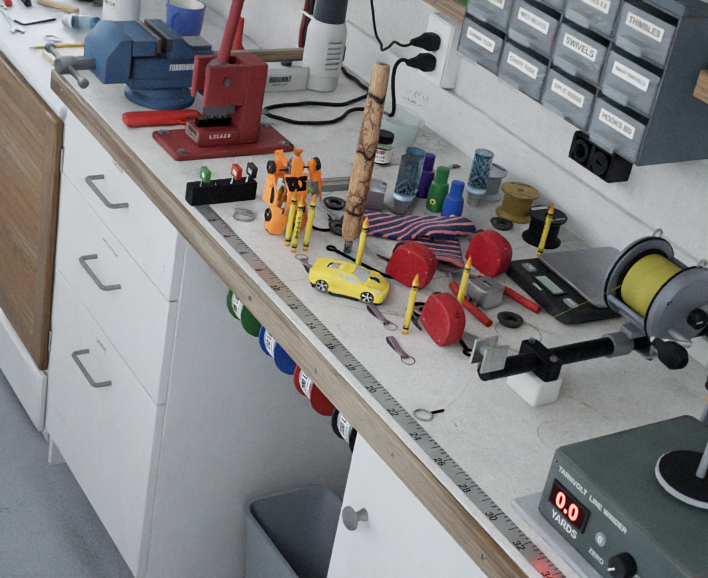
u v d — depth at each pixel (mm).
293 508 2376
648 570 1289
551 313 1835
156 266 2105
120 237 2221
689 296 1634
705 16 1687
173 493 2301
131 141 2124
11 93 2679
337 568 1718
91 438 2475
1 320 2949
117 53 2168
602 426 1618
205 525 2386
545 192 2145
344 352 1664
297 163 1872
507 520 1419
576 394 1674
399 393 1606
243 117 2135
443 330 1699
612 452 1401
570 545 1390
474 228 2017
